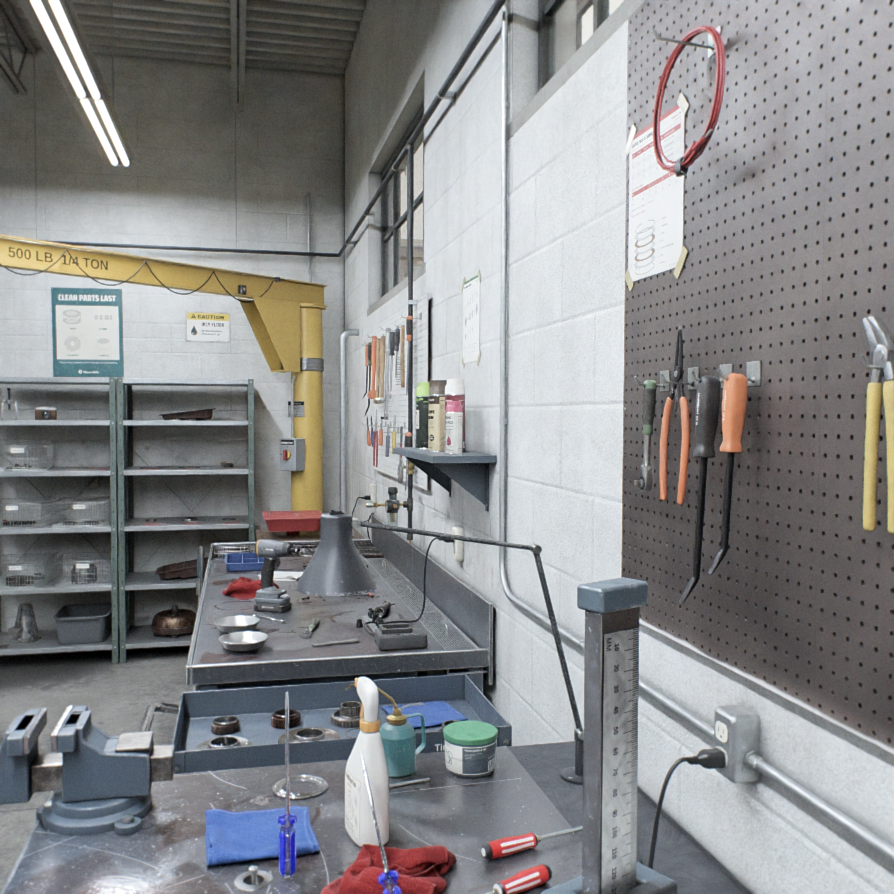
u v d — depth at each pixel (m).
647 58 1.640
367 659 2.604
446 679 2.450
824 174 1.148
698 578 1.378
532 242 2.346
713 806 1.464
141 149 6.112
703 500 1.374
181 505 6.266
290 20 5.519
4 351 5.967
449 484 3.267
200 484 6.290
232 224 6.269
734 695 1.400
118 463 5.629
